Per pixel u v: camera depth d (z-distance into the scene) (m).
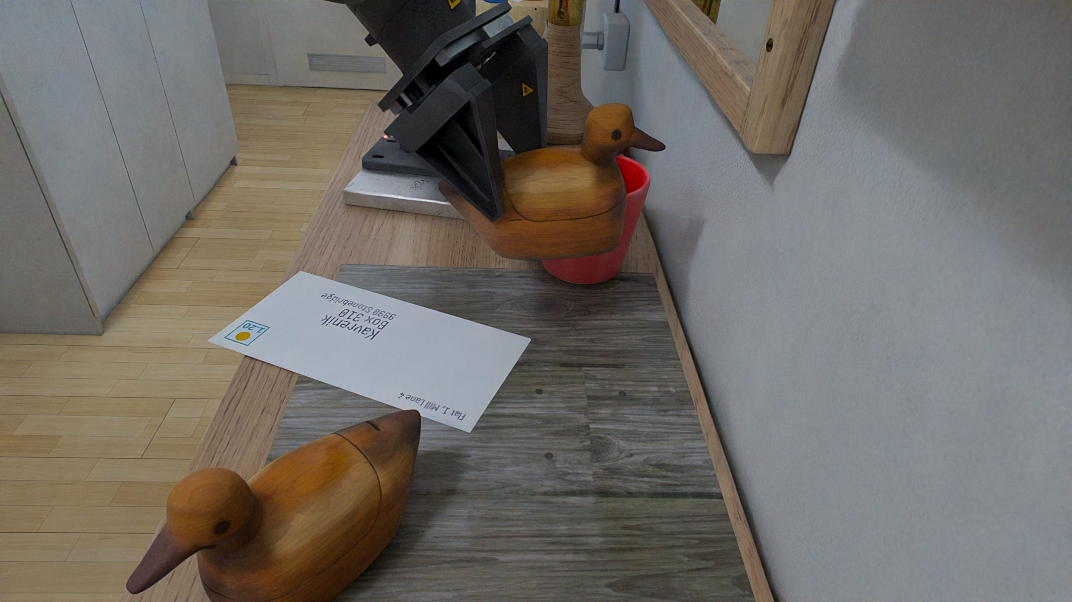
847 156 0.339
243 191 2.706
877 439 0.306
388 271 0.621
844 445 0.335
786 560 0.397
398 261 0.637
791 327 0.398
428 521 0.404
